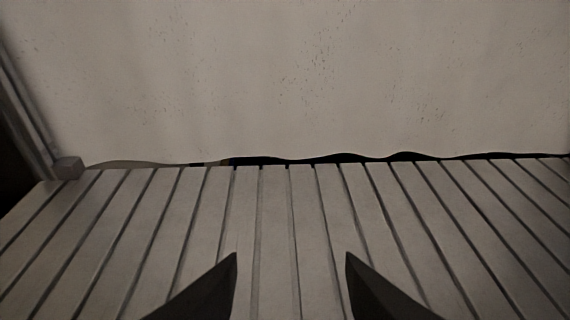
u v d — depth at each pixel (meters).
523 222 0.511
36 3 0.479
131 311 0.382
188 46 0.520
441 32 0.546
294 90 0.575
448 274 0.426
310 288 0.408
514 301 0.393
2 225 0.505
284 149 0.655
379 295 0.086
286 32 0.517
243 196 0.565
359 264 0.107
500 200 0.562
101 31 0.508
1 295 0.402
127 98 0.577
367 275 0.098
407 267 0.449
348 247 0.465
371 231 0.492
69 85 0.557
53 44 0.515
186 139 0.623
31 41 0.500
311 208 0.538
